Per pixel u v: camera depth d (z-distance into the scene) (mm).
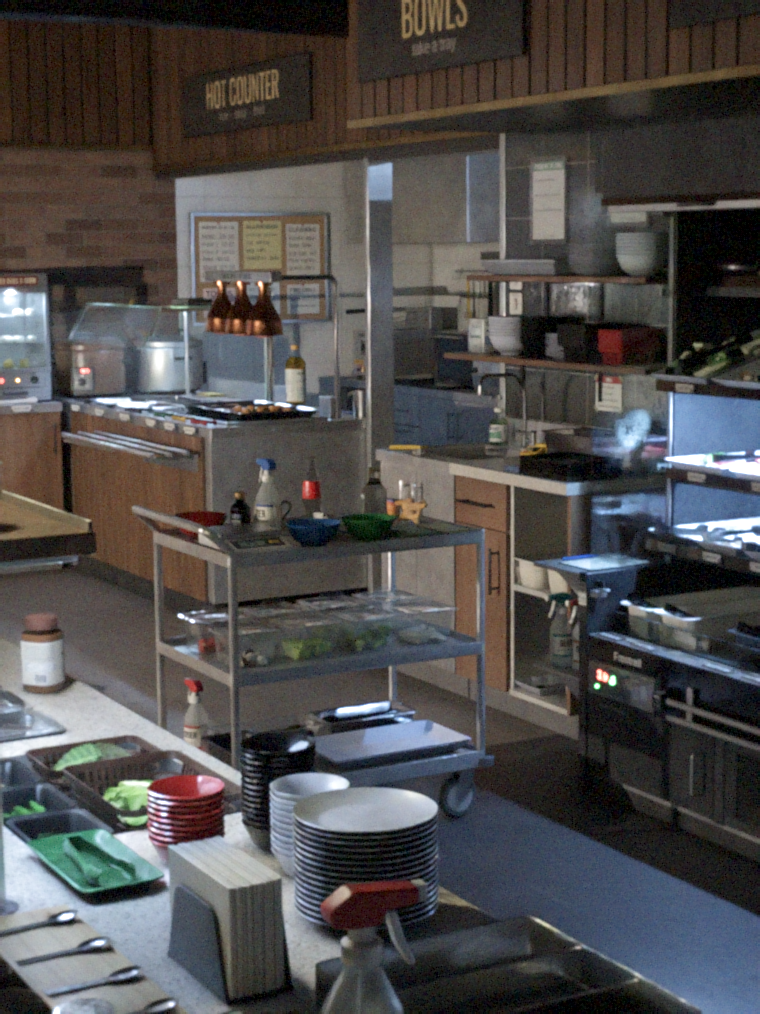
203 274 10646
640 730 5351
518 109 6076
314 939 2069
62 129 10119
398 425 10644
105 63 10196
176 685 7111
